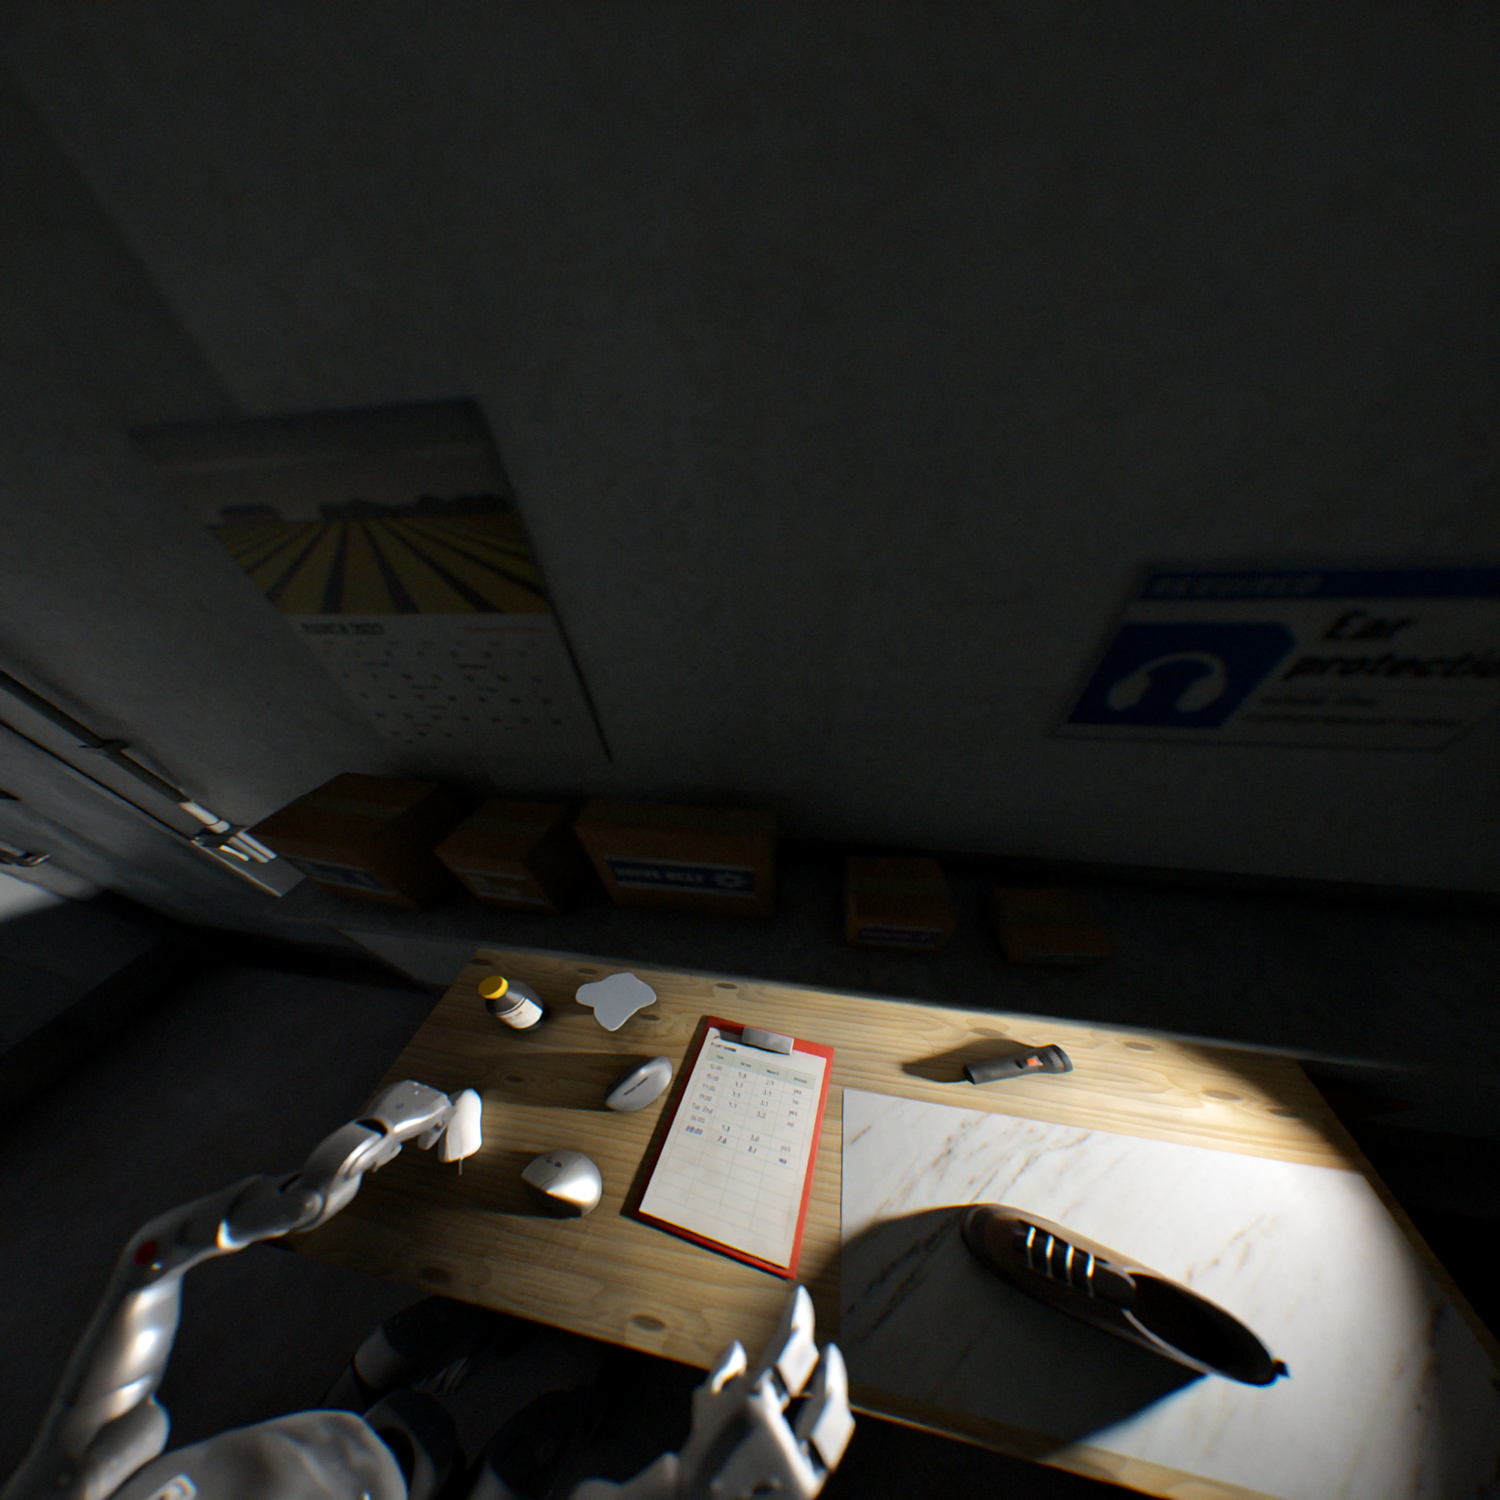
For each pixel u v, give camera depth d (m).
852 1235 0.657
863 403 0.298
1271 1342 0.562
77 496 0.437
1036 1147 0.726
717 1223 0.671
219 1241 0.485
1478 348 0.243
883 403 0.297
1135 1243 0.635
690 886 0.555
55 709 0.695
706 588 0.407
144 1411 0.454
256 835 0.555
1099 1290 0.547
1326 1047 0.438
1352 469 0.285
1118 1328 0.533
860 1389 0.550
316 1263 1.211
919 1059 0.838
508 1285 0.635
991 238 0.242
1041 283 0.250
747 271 0.264
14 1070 1.522
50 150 0.272
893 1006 0.919
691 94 0.224
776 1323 0.595
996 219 0.237
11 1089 1.520
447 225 0.269
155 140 0.262
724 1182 0.708
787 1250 0.645
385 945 1.392
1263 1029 0.454
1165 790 0.492
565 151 0.243
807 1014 0.915
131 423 0.380
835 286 0.263
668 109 0.228
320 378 0.335
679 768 0.589
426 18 0.220
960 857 0.626
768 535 0.366
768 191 0.242
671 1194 0.700
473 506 0.382
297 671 0.567
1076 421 0.289
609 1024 0.875
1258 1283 0.600
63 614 0.558
